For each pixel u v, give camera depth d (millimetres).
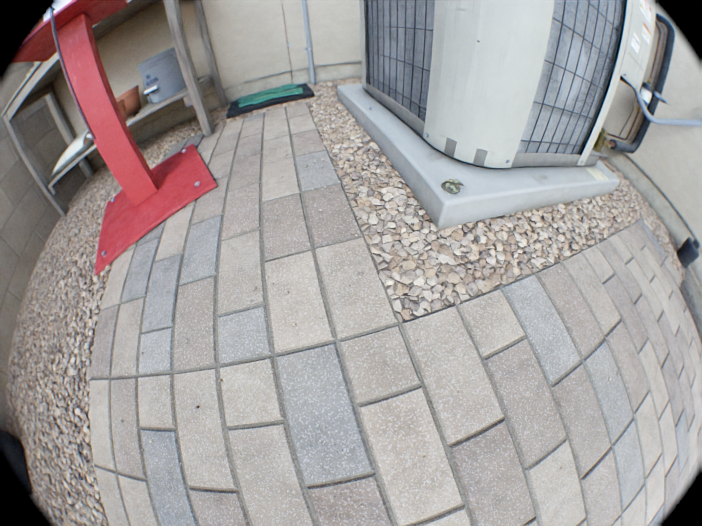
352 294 398
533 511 162
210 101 1085
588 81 274
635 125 491
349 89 853
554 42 223
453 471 235
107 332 351
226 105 1106
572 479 174
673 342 238
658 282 349
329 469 246
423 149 521
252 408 295
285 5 753
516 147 417
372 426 281
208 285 418
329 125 787
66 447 157
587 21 152
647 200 577
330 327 370
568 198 512
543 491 179
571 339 322
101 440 209
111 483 159
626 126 549
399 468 244
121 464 194
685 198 330
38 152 443
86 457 169
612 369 266
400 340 352
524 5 164
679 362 199
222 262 450
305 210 526
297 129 785
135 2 280
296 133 771
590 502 128
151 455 224
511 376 303
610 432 198
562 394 268
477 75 313
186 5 532
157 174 697
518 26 203
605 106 324
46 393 213
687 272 338
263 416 288
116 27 386
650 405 186
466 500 204
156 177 683
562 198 502
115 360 317
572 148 475
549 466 203
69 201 814
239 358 341
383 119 632
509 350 327
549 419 250
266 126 831
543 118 383
